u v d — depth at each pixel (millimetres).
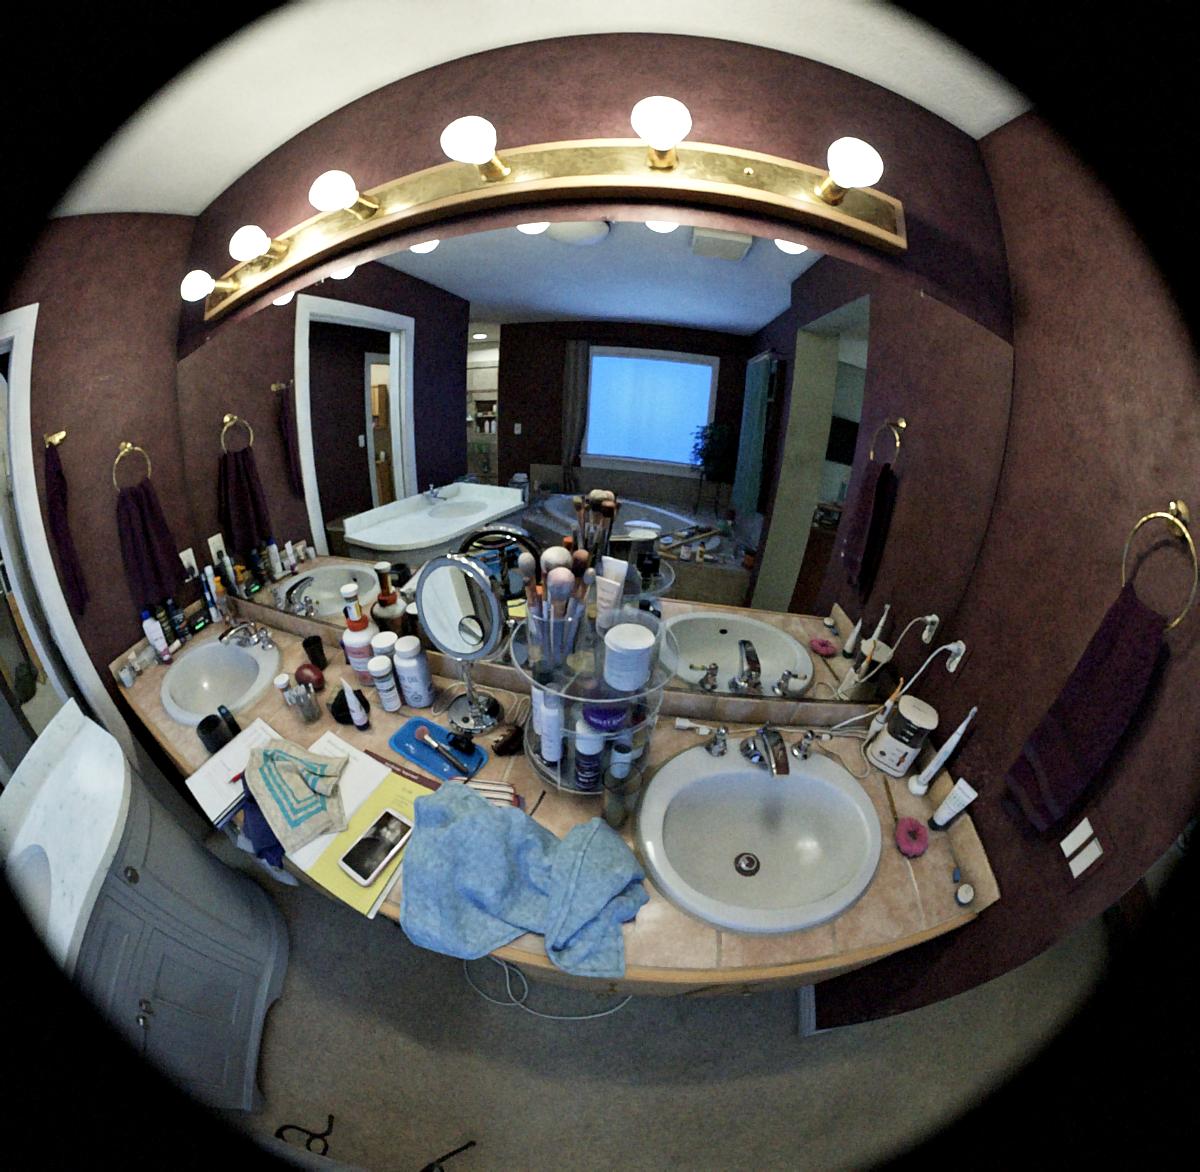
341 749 655
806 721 794
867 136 214
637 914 433
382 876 431
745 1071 376
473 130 244
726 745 733
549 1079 406
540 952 370
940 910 301
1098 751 132
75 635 382
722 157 313
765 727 719
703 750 731
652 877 490
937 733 601
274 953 509
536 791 646
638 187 376
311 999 451
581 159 351
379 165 385
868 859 446
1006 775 316
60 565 322
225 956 324
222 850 800
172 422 706
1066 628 281
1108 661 154
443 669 905
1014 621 423
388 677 747
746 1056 430
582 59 228
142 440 594
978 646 524
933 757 580
